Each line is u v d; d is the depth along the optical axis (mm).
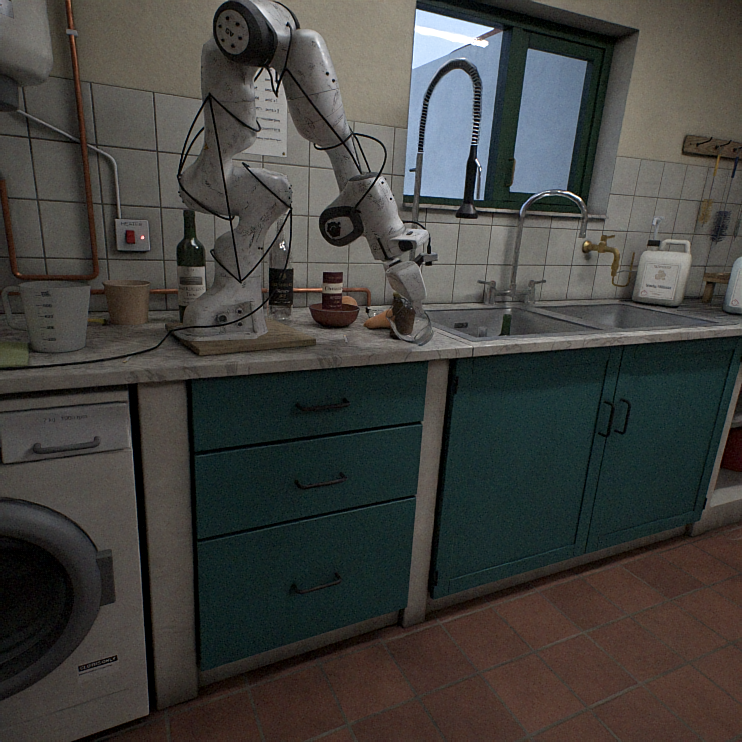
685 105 2350
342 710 1377
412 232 1159
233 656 1378
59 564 1091
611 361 1699
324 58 1037
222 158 1174
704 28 2276
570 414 1693
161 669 1322
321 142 1133
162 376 1079
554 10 1971
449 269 2052
